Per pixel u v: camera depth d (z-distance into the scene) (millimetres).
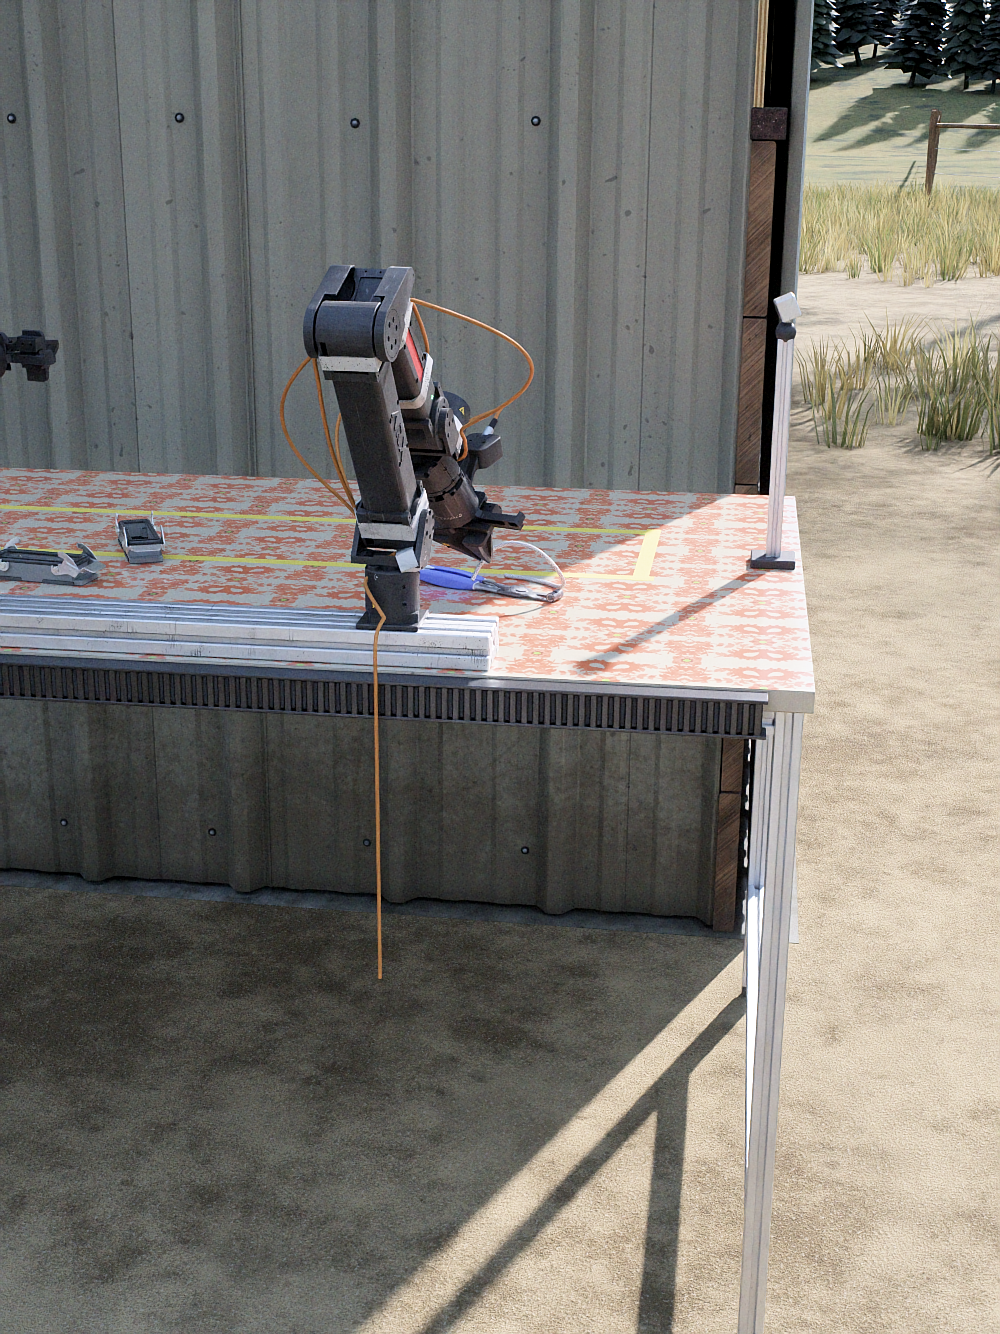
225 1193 2483
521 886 3348
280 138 2978
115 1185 2499
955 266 15699
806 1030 2932
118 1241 2377
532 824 3305
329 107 2951
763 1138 2065
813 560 5945
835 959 3176
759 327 2924
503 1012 2982
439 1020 2954
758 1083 2036
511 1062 2827
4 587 2242
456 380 3061
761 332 2926
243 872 3390
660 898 3308
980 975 3122
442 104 2921
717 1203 2470
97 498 2744
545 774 3247
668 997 3037
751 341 2933
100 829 3417
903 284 15050
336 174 2983
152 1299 2263
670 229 2934
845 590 5582
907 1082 2779
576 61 2843
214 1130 2634
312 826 3374
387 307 1730
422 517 1927
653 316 2983
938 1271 2330
